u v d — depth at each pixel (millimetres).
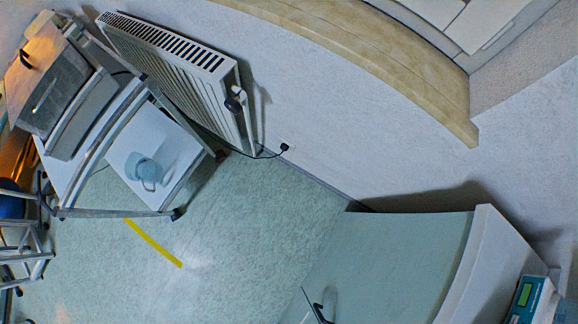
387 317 313
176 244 944
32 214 769
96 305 713
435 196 529
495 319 164
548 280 114
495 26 163
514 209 308
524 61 140
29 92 169
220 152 1055
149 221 958
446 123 251
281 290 934
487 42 195
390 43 270
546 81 104
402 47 271
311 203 1091
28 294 512
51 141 248
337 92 406
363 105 395
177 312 821
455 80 271
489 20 164
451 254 276
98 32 887
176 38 438
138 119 868
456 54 271
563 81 80
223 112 590
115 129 363
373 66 253
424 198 585
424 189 536
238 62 498
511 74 168
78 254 799
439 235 336
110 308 734
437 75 265
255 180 1096
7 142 652
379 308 355
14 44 454
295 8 268
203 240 971
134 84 398
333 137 590
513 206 305
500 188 304
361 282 490
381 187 714
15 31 414
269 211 1056
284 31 329
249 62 474
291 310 758
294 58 382
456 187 422
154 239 933
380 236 556
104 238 877
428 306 245
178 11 402
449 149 338
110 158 794
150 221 959
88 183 954
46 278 646
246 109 554
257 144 1097
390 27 284
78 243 823
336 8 280
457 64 285
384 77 258
